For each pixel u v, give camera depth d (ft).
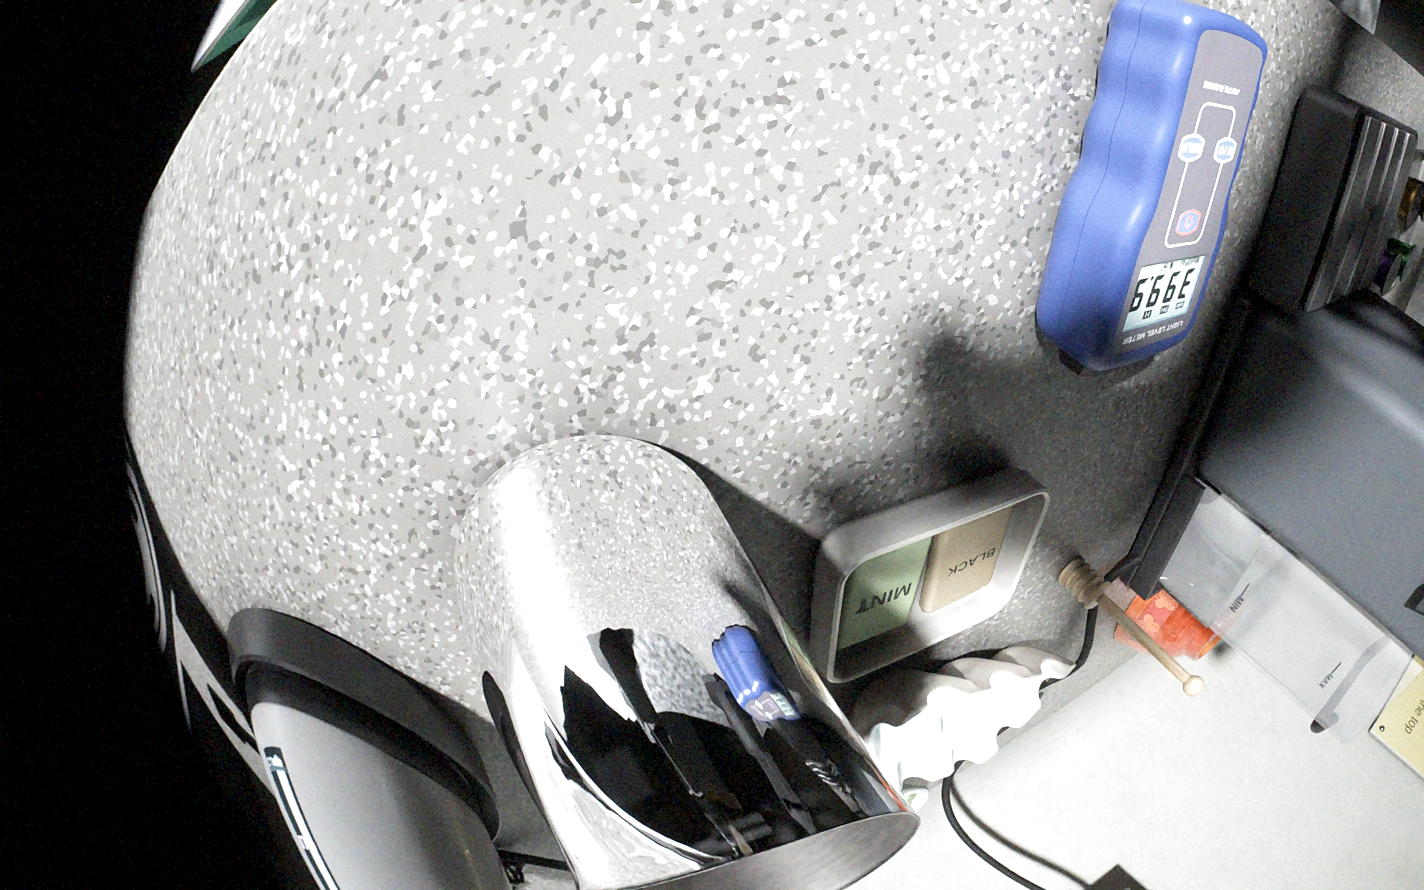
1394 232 1.634
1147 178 0.595
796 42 0.421
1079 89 0.620
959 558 0.900
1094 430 1.028
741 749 0.318
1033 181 0.657
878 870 1.478
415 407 0.349
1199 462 1.236
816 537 0.749
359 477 0.320
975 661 1.142
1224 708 2.089
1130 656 2.164
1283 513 1.100
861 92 0.482
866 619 0.839
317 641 0.275
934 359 0.713
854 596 0.791
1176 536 1.317
